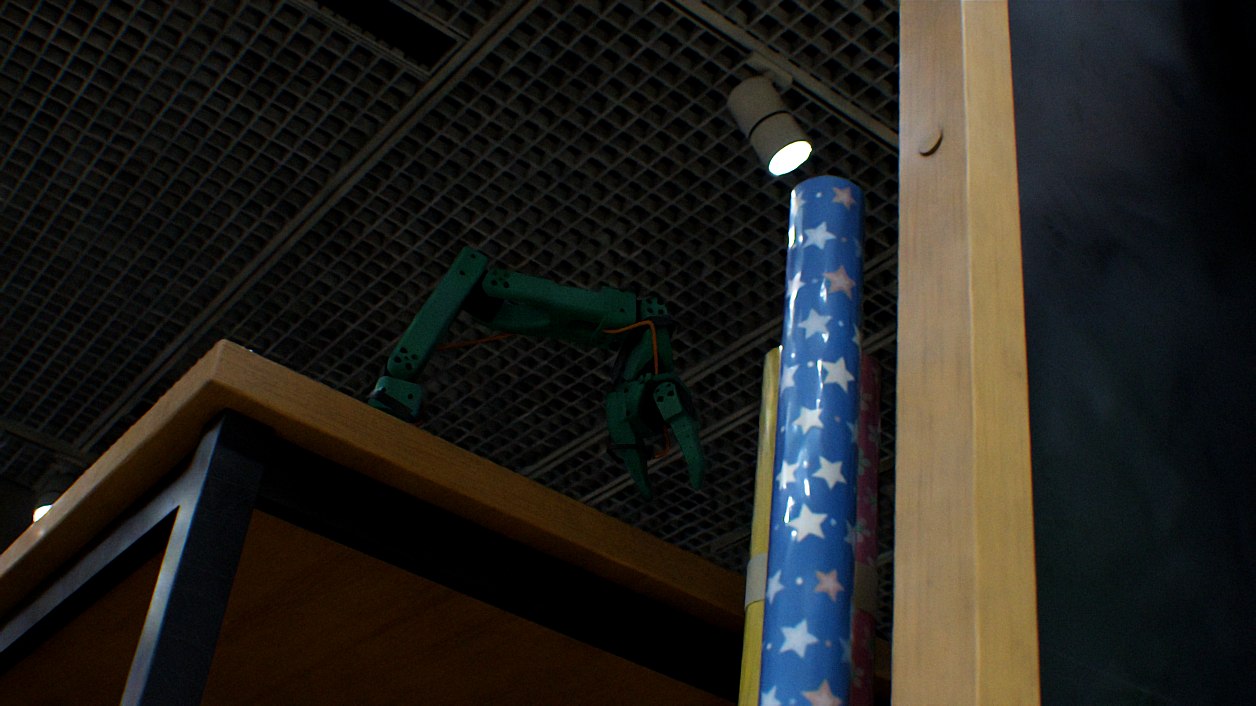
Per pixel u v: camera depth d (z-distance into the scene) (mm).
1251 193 891
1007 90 748
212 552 867
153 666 818
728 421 6142
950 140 714
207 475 885
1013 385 646
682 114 4713
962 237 675
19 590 1194
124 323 6140
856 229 816
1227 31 972
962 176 695
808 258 801
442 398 6334
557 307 1240
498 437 6546
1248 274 843
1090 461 664
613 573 1042
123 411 6640
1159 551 670
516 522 995
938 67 749
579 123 4795
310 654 1232
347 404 941
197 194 5362
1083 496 649
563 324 1261
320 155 5055
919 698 575
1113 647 619
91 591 1067
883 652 1150
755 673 847
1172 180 829
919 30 778
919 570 606
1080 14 841
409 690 1275
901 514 630
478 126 4864
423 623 1152
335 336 6010
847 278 794
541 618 1014
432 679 1247
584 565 1037
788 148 3322
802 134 3314
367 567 1079
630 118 4761
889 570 7098
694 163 4929
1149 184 809
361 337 5987
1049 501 632
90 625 1238
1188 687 642
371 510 954
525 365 5992
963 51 737
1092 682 601
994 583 584
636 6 4363
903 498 633
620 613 1045
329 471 947
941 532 605
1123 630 628
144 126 5027
